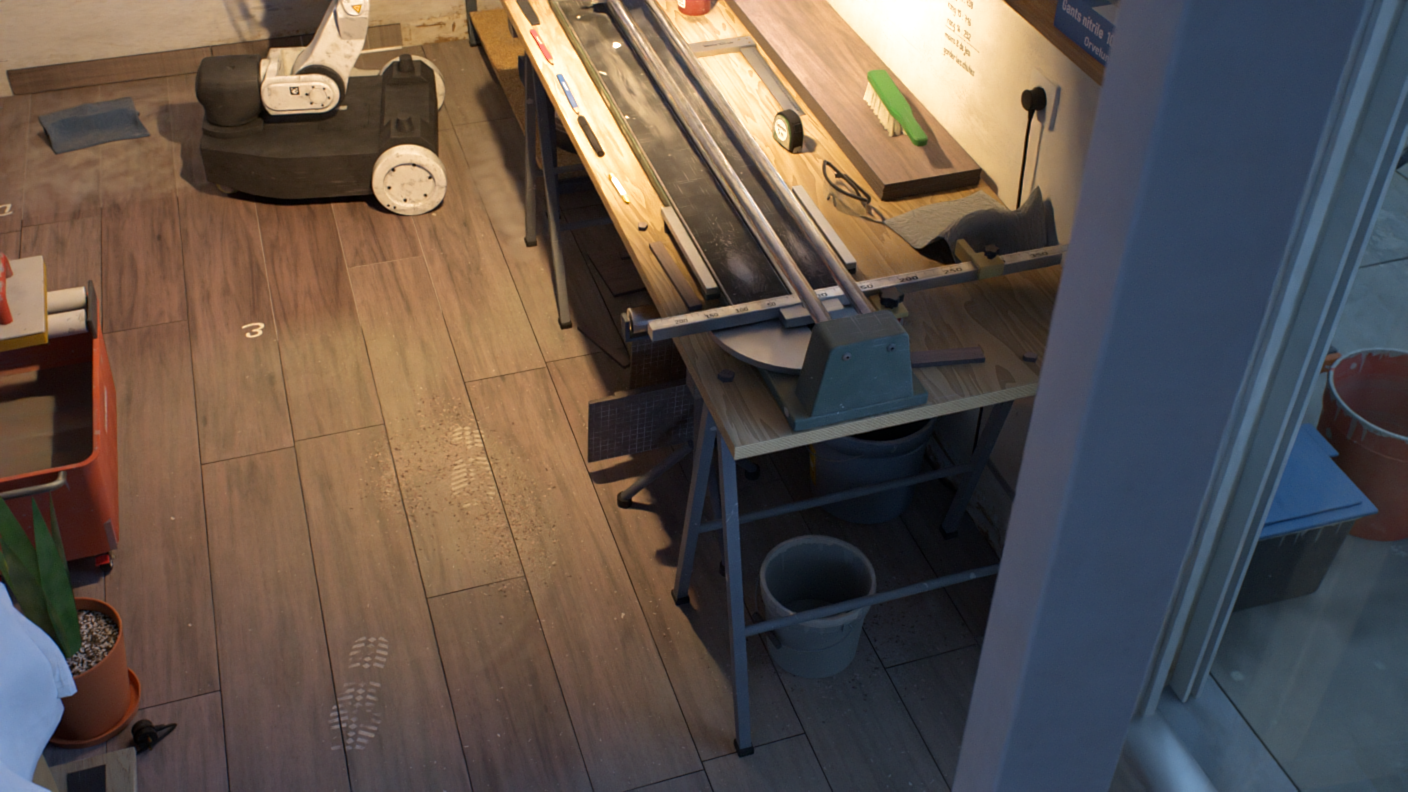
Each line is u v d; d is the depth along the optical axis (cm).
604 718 263.7
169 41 447.0
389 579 289.0
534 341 351.4
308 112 390.9
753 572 293.3
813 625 259.3
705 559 295.7
